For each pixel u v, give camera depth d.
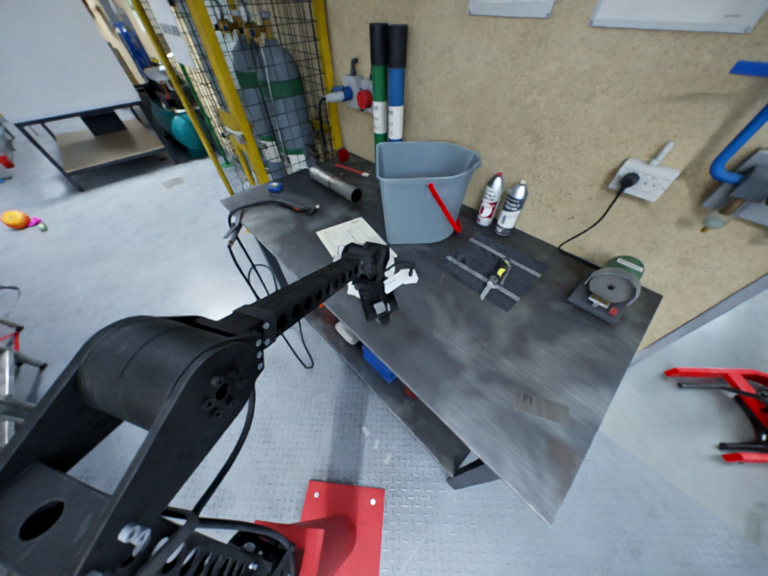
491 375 0.654
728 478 1.196
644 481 1.193
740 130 0.567
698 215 0.680
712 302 0.751
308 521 0.640
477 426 0.580
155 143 3.338
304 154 1.546
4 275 2.143
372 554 1.045
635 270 0.708
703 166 0.630
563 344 0.707
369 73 1.184
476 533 1.089
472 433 0.571
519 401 0.611
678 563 1.025
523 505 1.145
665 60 0.589
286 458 1.274
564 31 0.677
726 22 0.512
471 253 0.950
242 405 0.200
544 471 0.524
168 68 1.534
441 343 0.715
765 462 1.194
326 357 1.619
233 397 0.185
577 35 0.665
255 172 1.376
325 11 1.177
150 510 0.143
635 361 1.002
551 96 0.765
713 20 0.521
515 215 0.940
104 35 5.506
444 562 1.036
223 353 0.169
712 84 0.562
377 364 1.257
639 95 0.643
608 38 0.631
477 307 0.793
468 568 1.025
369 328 0.751
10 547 0.122
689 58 0.565
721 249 0.683
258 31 1.136
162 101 3.194
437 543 1.072
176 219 2.628
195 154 3.579
